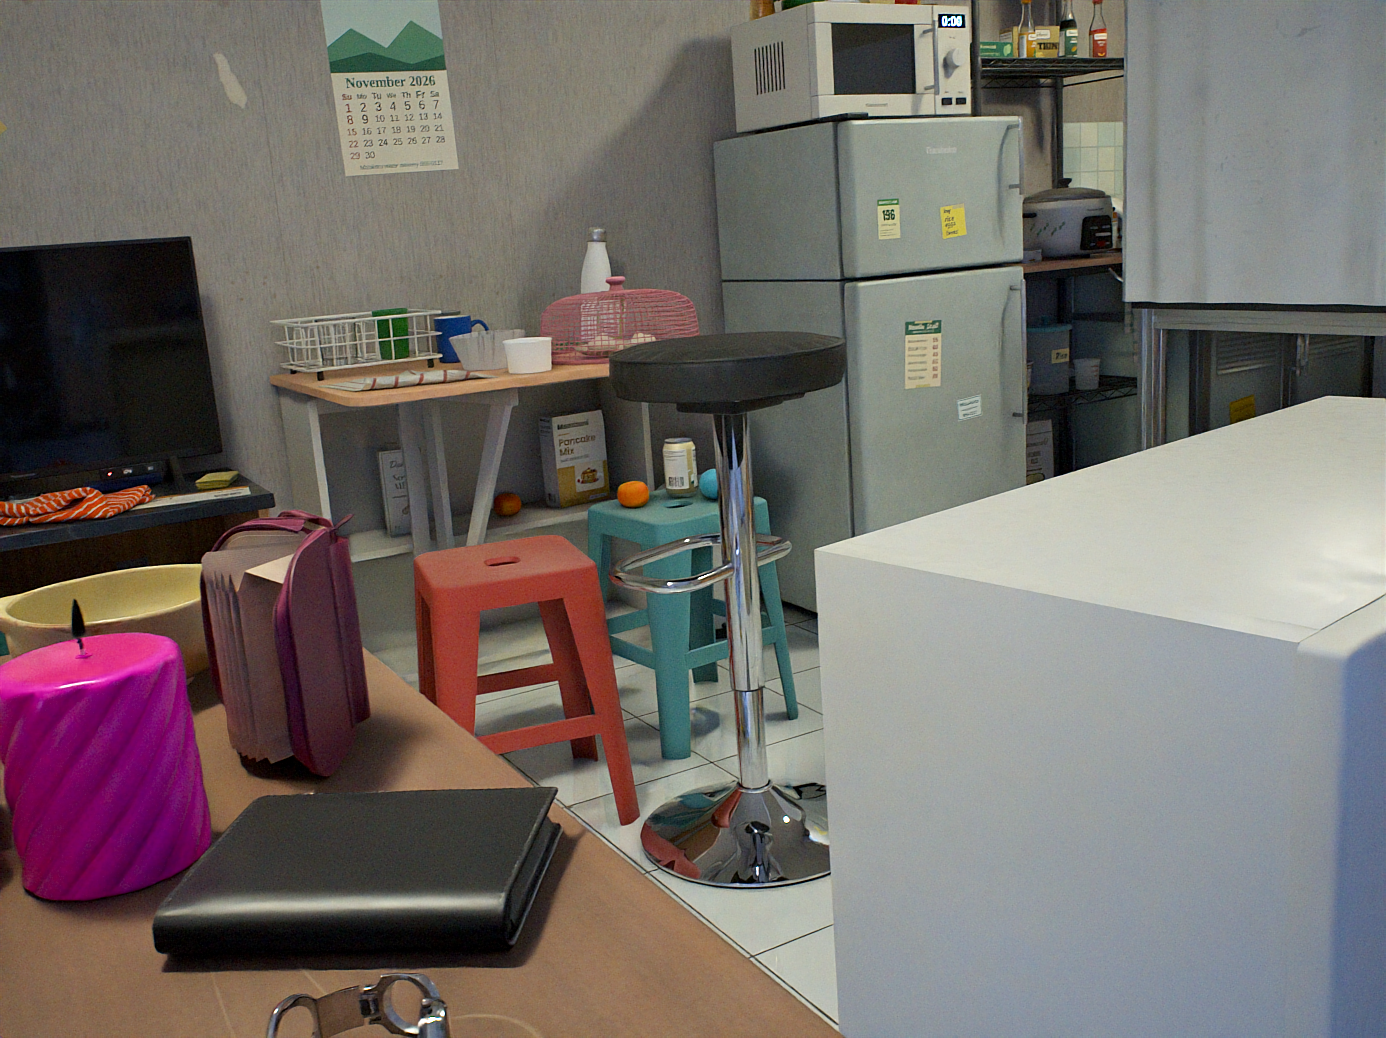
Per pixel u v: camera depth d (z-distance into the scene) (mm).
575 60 3054
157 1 2589
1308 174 2726
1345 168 2667
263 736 618
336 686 635
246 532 660
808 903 1910
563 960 447
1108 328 3837
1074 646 726
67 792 503
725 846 2042
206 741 675
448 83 2910
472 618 2074
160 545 2710
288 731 630
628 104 3140
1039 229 3566
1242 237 2896
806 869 1983
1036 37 3623
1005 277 3050
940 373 2993
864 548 862
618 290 2669
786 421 3159
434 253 2953
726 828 2076
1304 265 2769
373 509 2943
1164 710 691
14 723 503
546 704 2800
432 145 2912
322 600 622
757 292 3172
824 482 3065
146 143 2618
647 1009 416
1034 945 791
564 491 3034
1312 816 638
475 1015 419
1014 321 3085
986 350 3054
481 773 610
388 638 3008
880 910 889
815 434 3063
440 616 2070
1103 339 3860
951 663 798
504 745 2117
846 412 2953
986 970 825
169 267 2509
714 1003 417
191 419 2571
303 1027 419
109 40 2556
